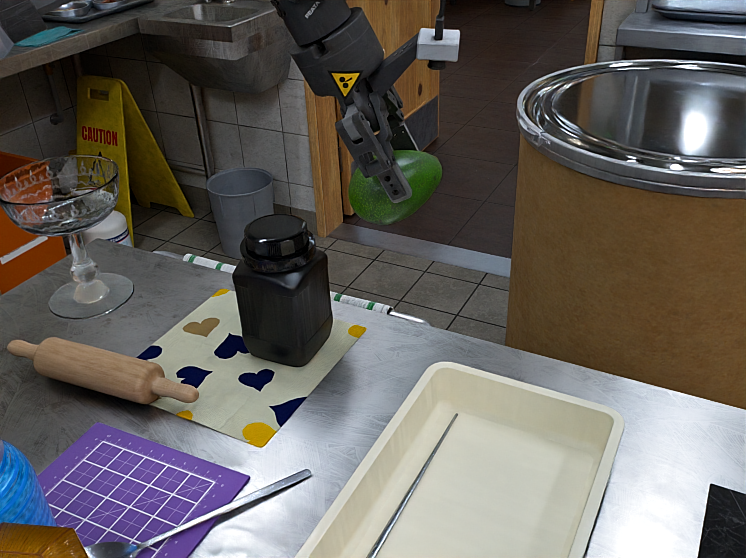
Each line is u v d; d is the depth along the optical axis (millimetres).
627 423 672
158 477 635
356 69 625
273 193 2615
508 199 2977
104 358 718
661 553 553
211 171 2792
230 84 2342
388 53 2894
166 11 2297
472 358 762
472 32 5331
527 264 1308
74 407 721
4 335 831
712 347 1152
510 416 672
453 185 3111
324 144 2600
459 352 772
